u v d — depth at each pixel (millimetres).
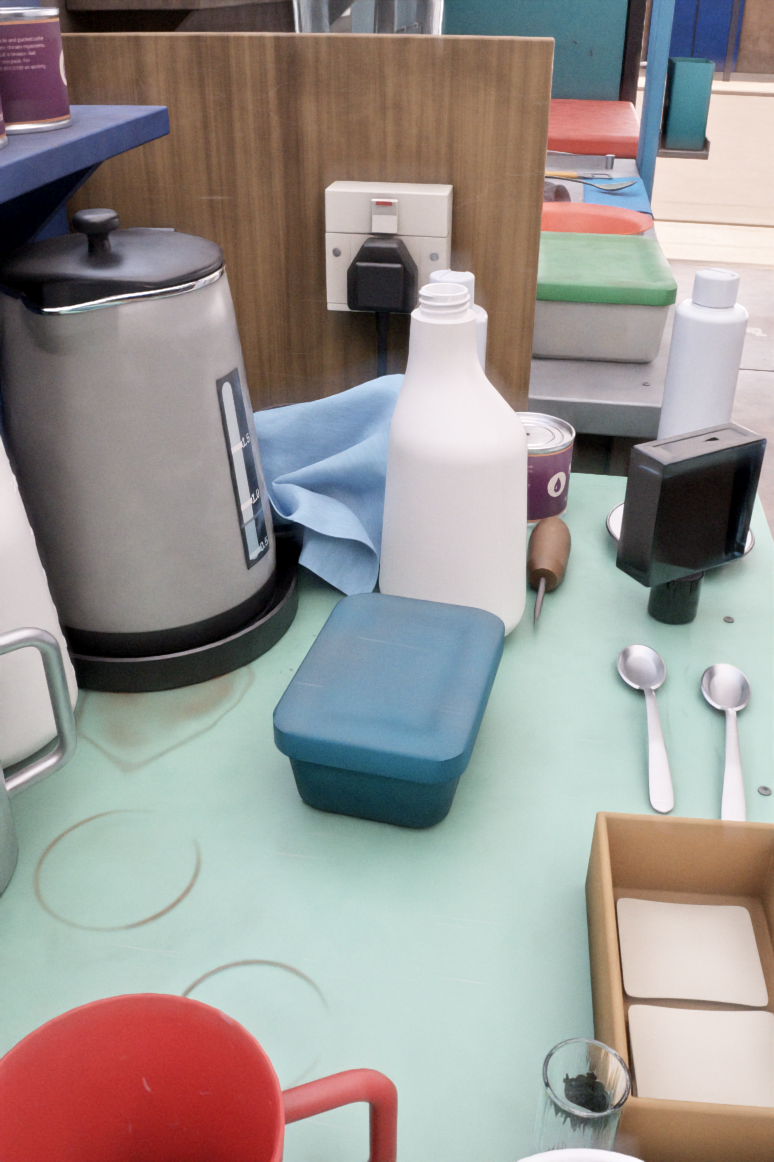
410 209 714
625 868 446
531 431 747
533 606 655
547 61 684
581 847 478
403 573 600
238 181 757
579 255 954
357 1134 358
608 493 794
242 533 581
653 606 640
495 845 479
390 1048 388
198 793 507
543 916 443
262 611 621
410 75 702
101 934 432
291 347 817
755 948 419
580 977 416
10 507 473
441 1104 368
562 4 3067
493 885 458
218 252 541
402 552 595
